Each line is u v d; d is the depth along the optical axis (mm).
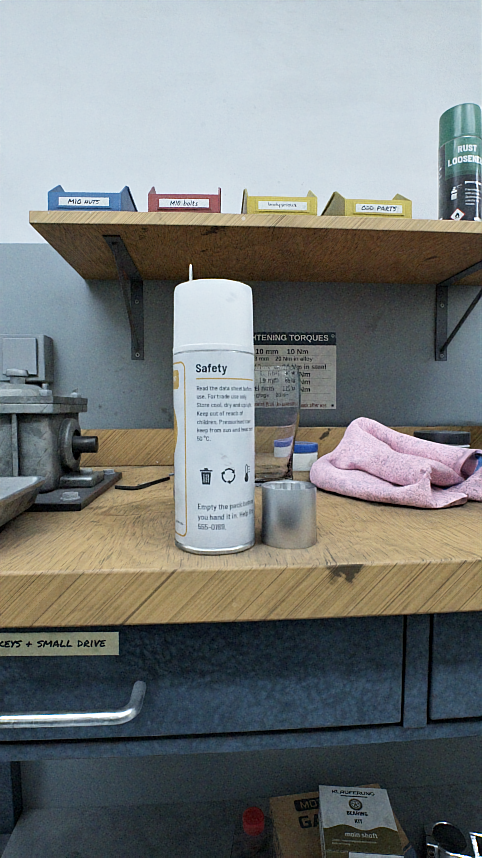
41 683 322
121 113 807
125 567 296
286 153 830
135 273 772
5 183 800
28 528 392
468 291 865
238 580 297
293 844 713
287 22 818
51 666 322
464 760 912
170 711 329
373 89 834
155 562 305
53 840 767
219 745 338
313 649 334
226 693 331
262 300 840
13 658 320
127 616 293
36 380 772
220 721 332
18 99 794
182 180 820
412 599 306
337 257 703
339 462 575
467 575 307
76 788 861
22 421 494
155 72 807
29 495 393
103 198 577
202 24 808
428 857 708
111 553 324
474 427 847
